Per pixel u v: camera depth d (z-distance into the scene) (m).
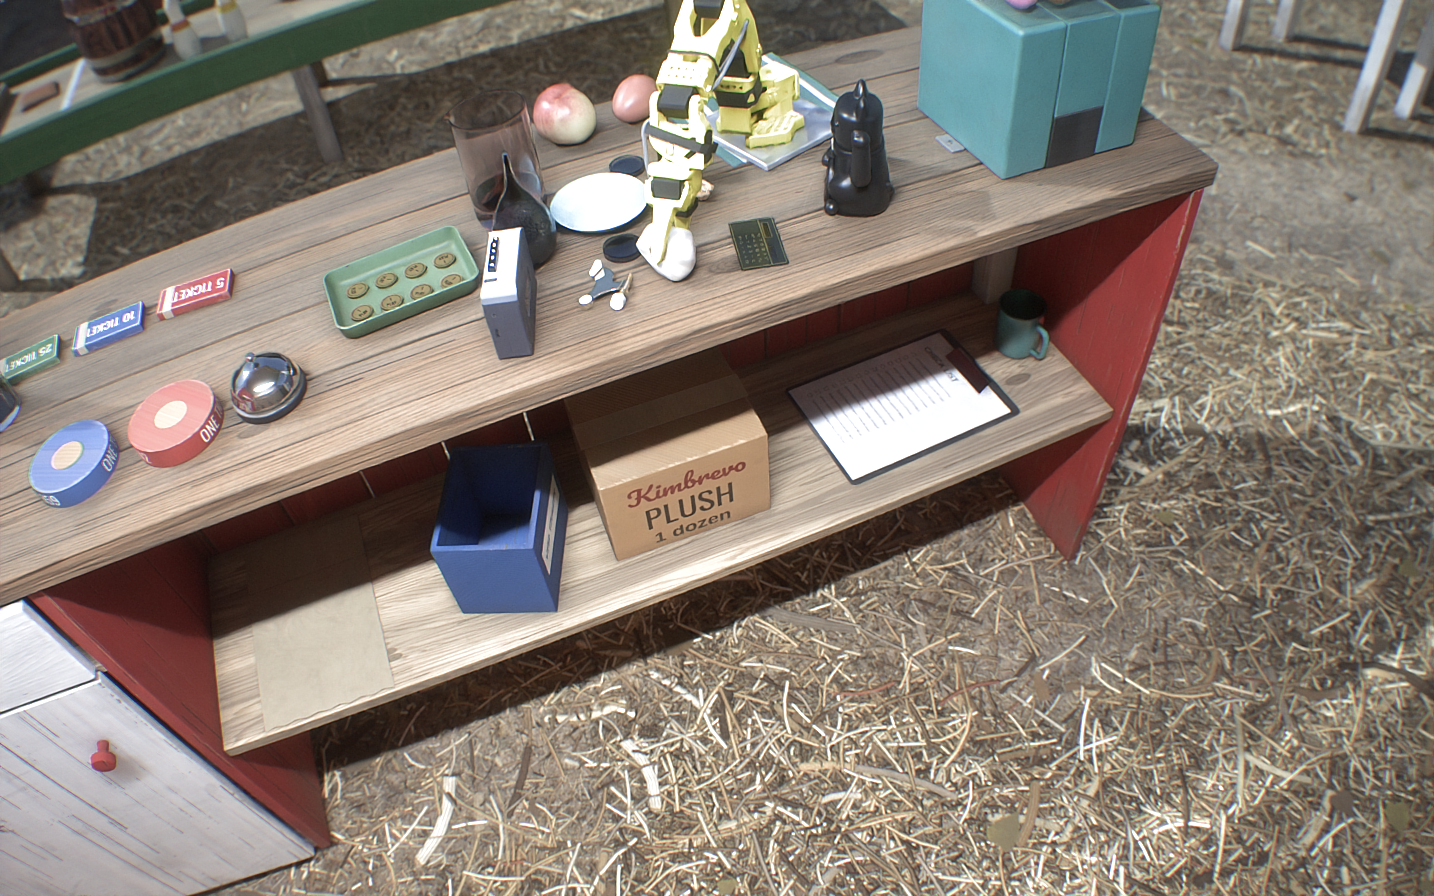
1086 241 1.389
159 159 3.256
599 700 1.689
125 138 3.436
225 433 0.942
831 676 1.677
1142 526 1.812
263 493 0.904
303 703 1.256
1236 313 2.185
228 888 1.487
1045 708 1.589
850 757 1.573
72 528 0.876
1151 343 1.338
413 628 1.328
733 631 1.758
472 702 1.706
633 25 3.485
